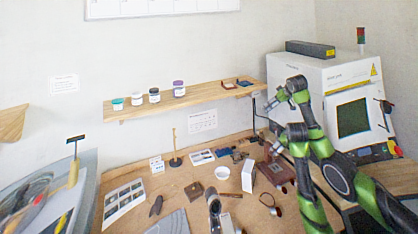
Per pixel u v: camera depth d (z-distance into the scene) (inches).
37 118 46.00
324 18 73.69
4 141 40.86
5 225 33.76
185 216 40.33
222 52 62.92
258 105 66.89
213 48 61.90
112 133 51.24
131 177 49.53
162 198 42.73
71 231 35.51
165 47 56.76
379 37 58.49
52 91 46.96
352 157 49.72
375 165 52.09
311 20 76.36
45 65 46.73
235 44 64.63
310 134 38.49
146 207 42.91
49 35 47.24
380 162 53.13
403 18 54.03
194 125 58.89
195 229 39.17
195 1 59.82
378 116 52.65
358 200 34.41
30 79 45.67
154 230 39.21
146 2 54.87
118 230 40.77
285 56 60.20
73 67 48.77
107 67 51.46
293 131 35.08
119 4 52.49
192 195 43.41
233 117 63.51
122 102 45.41
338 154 37.34
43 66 46.58
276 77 60.30
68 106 48.06
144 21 55.00
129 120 52.81
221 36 62.99
